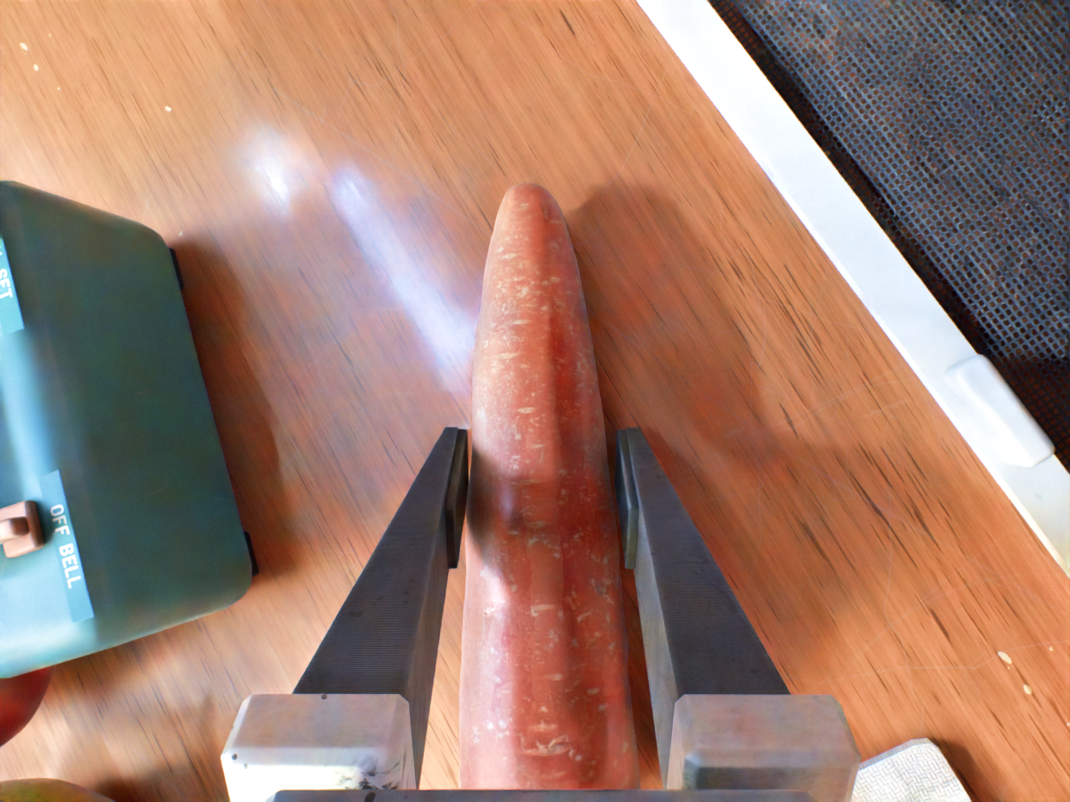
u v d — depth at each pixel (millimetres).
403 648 133
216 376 241
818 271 206
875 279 195
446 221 227
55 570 178
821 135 203
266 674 235
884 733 199
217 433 232
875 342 202
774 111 201
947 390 191
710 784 112
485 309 198
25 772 251
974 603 196
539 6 223
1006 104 197
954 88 200
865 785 196
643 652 212
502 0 226
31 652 181
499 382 191
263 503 237
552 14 222
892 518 200
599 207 218
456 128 227
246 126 242
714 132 212
